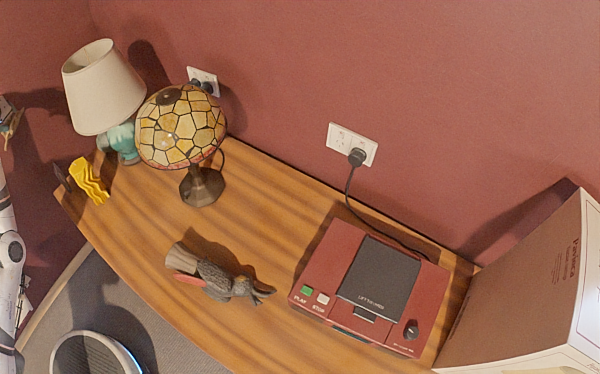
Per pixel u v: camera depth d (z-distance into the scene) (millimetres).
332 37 483
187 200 757
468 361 389
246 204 765
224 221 736
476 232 604
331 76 552
